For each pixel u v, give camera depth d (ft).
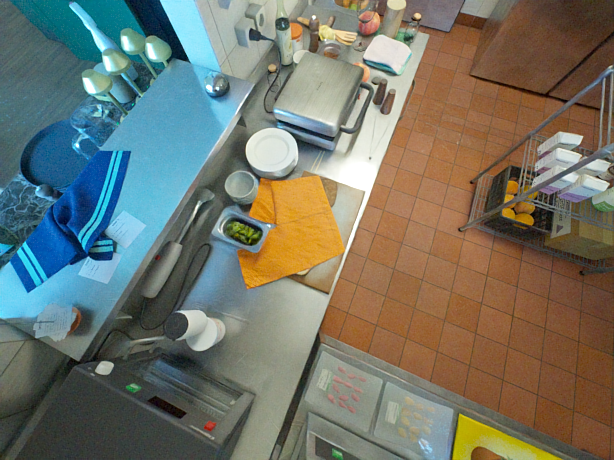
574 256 5.169
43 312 1.936
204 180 3.080
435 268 5.591
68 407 1.482
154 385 1.743
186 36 2.592
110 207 2.323
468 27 8.049
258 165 2.882
